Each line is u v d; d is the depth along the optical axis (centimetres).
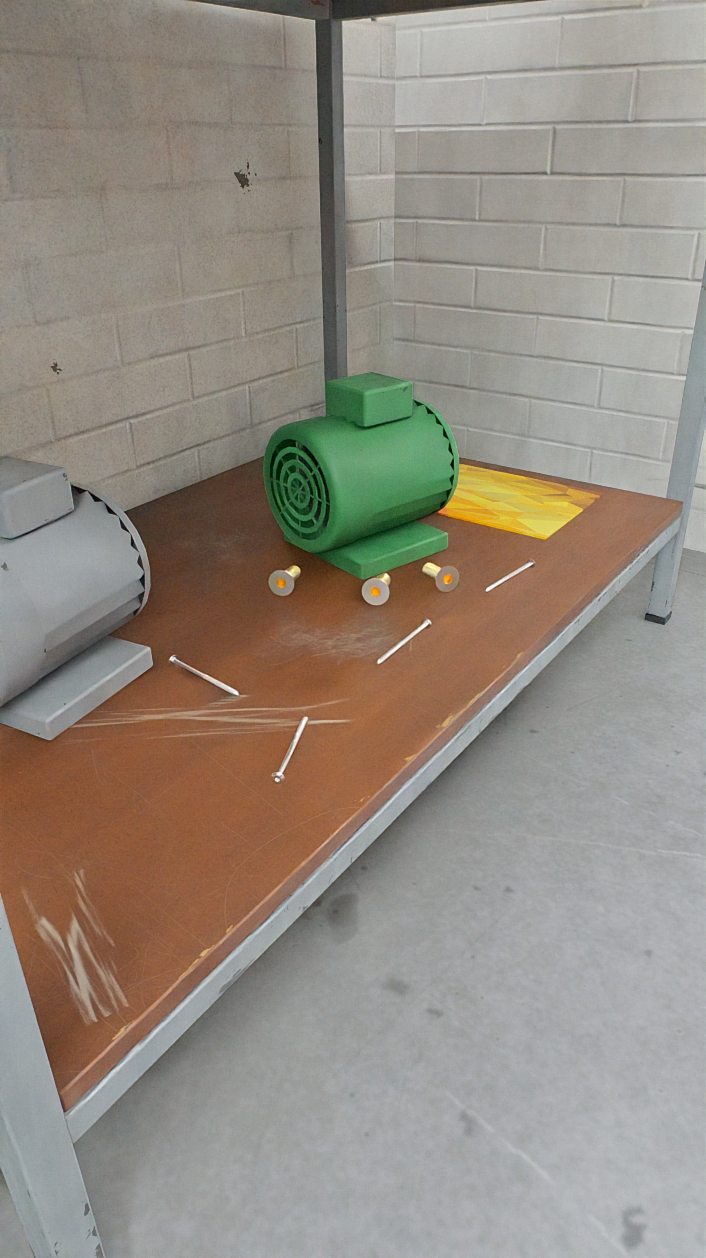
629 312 147.4
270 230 139.7
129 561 80.4
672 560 128.0
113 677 80.4
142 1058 52.1
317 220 148.1
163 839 64.2
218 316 135.6
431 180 158.3
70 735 75.7
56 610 73.8
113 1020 50.8
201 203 126.7
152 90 114.7
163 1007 52.5
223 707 79.2
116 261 117.5
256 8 114.9
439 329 169.4
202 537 113.8
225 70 123.6
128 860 62.3
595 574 102.7
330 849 64.5
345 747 73.7
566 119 141.0
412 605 96.3
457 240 160.0
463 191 155.7
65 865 61.9
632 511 120.1
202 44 119.2
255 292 140.7
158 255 123.0
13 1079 43.1
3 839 64.3
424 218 162.1
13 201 103.4
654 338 146.7
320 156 135.0
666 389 148.9
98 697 79.2
